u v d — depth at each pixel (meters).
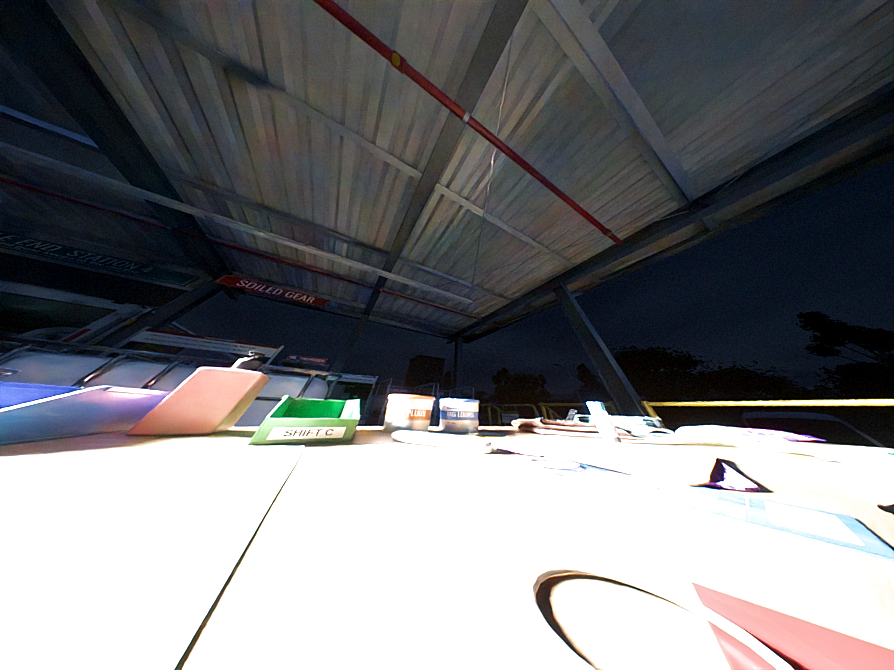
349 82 1.335
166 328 2.779
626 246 2.265
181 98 1.443
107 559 0.051
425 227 2.381
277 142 1.665
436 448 0.221
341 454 0.176
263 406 0.931
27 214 2.401
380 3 1.080
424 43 1.197
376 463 0.152
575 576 0.052
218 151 1.741
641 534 0.072
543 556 0.059
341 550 0.058
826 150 1.343
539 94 1.363
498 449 0.227
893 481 0.142
